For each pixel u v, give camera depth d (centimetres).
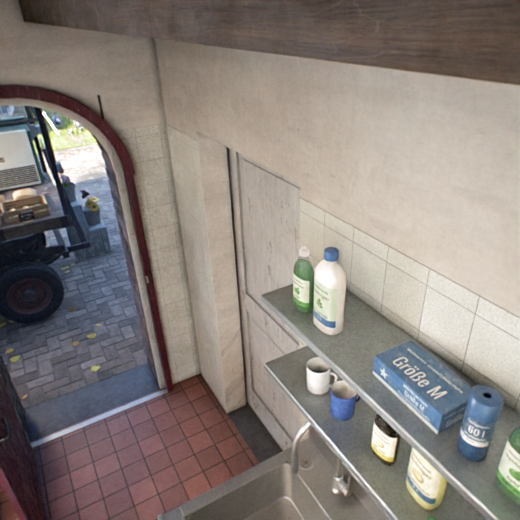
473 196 98.8
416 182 112.0
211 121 210.5
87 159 912.3
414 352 113.5
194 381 362.4
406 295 126.4
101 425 326.6
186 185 267.7
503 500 85.9
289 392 151.7
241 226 260.1
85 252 543.2
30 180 468.9
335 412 139.8
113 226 626.3
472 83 91.7
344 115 128.3
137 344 404.5
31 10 179.4
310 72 136.3
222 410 335.6
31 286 420.9
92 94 243.8
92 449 309.0
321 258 159.8
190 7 52.5
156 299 311.8
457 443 95.9
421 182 110.6
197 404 341.3
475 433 89.5
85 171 844.2
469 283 106.4
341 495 184.0
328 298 123.6
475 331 108.6
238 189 248.6
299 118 148.0
